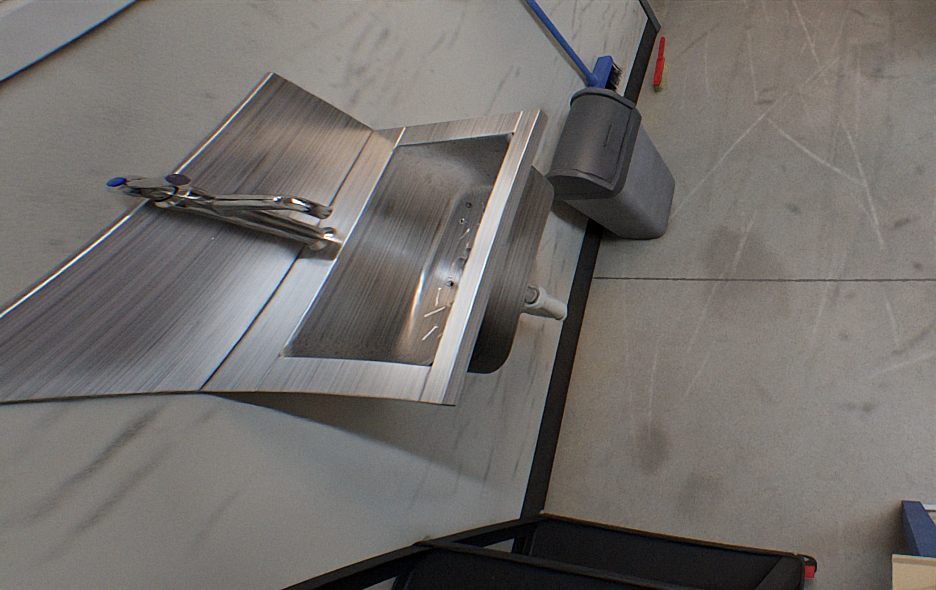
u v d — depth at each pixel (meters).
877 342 1.351
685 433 1.344
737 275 1.534
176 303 0.645
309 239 0.732
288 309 0.705
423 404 0.973
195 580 0.689
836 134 1.696
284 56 0.756
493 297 0.724
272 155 0.728
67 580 0.615
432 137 0.820
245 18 0.720
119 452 0.627
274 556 0.751
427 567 0.860
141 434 0.637
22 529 0.590
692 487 1.272
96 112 0.612
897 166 1.589
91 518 0.619
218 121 0.688
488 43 1.174
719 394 1.377
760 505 1.218
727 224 1.625
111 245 0.607
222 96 0.693
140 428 0.636
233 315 0.688
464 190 0.956
